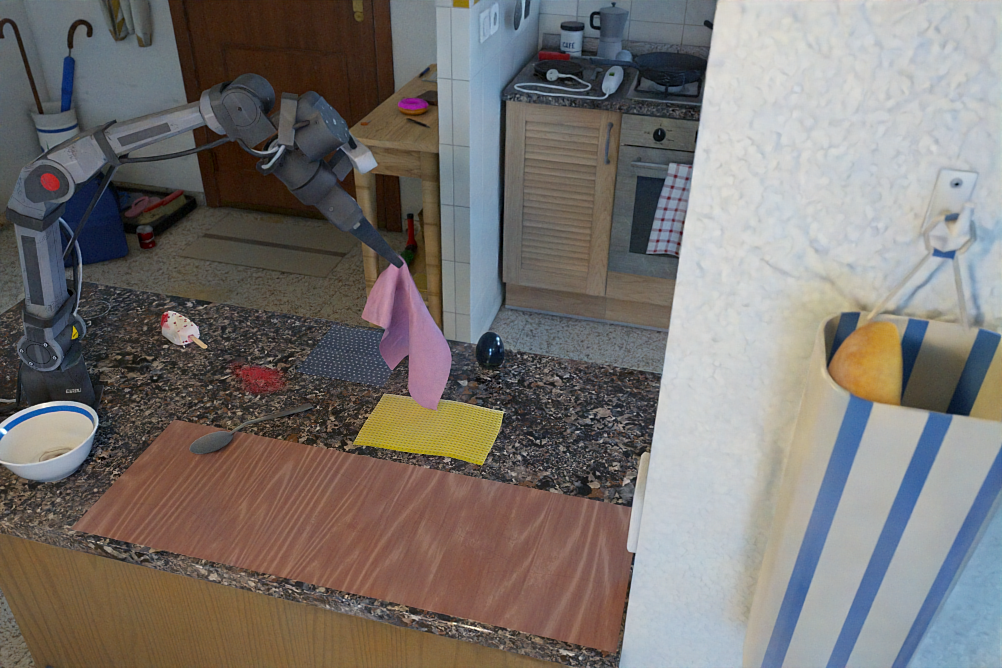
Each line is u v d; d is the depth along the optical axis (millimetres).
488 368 1406
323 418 1301
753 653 794
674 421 778
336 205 1090
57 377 1252
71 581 1538
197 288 3448
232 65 3696
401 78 3534
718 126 627
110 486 1166
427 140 2682
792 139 619
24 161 3935
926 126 591
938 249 609
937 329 645
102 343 1463
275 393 1353
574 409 1333
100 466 1200
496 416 1312
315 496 1156
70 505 1134
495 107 2810
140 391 1350
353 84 3600
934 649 845
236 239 3819
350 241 3825
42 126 3870
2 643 2015
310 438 1261
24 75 3859
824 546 658
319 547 1079
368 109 3644
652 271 3024
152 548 1074
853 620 700
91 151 1061
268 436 1263
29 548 1515
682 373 749
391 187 3804
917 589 660
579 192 2975
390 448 1243
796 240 658
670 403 769
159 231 3841
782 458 770
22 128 3894
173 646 1568
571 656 963
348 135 1072
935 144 596
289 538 1091
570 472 1209
